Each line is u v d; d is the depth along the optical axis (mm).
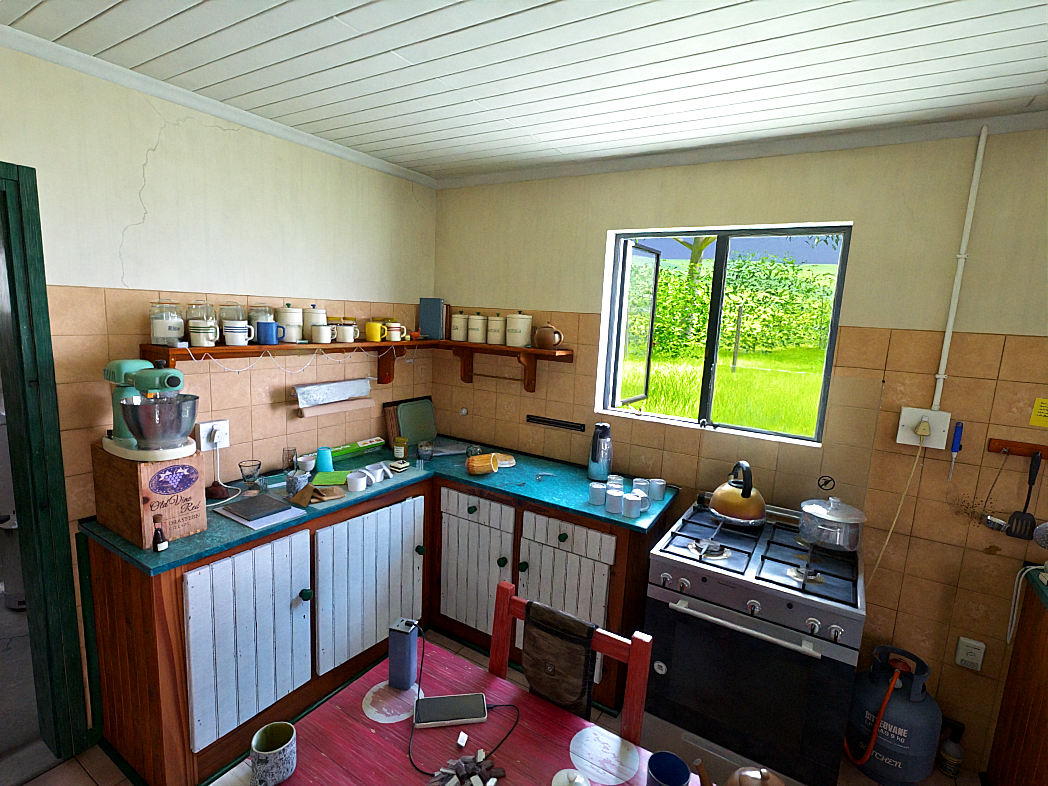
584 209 2717
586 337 2786
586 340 2788
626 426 2720
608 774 1149
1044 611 1761
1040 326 1853
